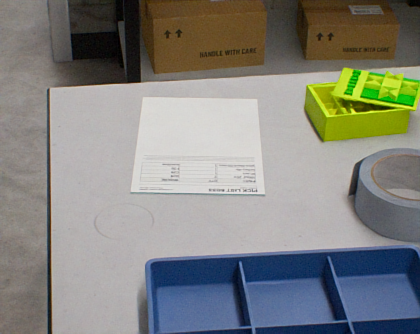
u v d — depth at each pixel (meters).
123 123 1.066
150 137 1.040
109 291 0.820
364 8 2.699
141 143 1.029
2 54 3.041
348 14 2.663
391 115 1.040
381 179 0.949
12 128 2.647
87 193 0.947
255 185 0.964
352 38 2.630
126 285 0.828
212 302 0.805
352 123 1.035
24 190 2.388
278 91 1.139
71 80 2.899
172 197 0.944
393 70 1.193
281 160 1.007
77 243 0.877
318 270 0.830
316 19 2.629
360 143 1.040
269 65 2.634
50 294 0.817
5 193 2.375
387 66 2.644
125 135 1.044
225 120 1.075
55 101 1.107
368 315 0.795
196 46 2.549
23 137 2.607
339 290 0.783
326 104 1.085
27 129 2.644
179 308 0.798
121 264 0.852
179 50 2.545
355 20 2.629
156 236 0.889
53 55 3.043
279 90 1.141
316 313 0.796
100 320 0.789
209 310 0.797
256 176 0.978
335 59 2.669
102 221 0.907
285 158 1.011
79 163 0.994
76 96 1.118
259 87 1.147
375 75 1.097
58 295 0.814
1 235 2.227
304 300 0.810
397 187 0.965
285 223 0.911
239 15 2.520
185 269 0.813
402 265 0.837
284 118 1.084
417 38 2.806
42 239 2.217
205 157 1.007
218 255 0.813
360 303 0.808
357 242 0.887
